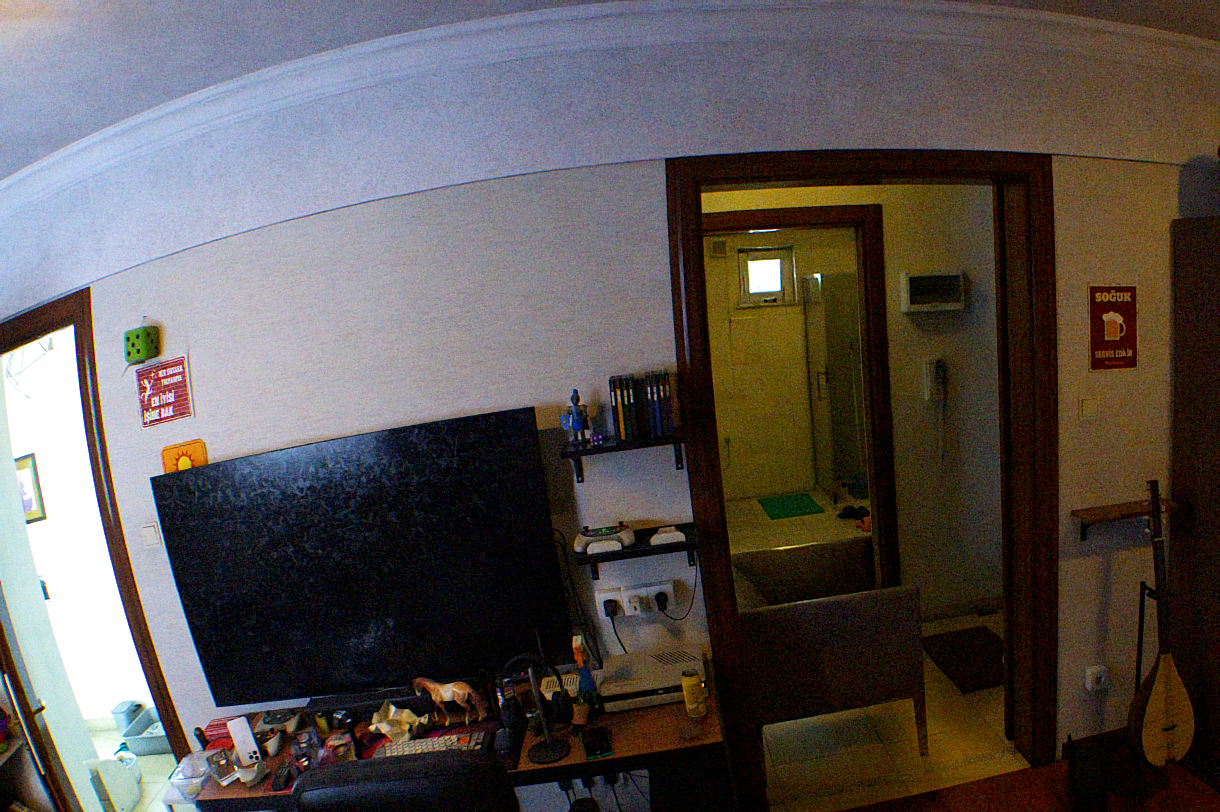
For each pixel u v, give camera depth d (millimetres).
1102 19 2253
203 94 1365
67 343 2298
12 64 611
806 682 2876
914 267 3911
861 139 2224
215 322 1663
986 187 3921
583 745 1914
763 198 3569
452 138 1807
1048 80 2359
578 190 2004
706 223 3498
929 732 3334
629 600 2337
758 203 3568
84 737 2128
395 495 1940
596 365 2157
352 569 1940
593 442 2052
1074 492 2804
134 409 1593
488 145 1854
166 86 1214
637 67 1941
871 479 4199
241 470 1725
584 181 2002
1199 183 2661
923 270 3931
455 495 2008
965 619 4459
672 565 2388
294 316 1772
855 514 6395
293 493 1812
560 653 2248
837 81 2149
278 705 1999
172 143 1416
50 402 2311
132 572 1688
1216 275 2478
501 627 2160
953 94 2274
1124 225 2606
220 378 1712
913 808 2824
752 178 2168
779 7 1960
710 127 2066
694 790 2268
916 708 3089
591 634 2315
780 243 6685
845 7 2021
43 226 1243
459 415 2045
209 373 1691
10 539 1597
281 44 1334
